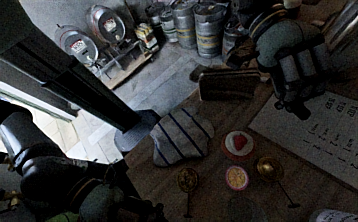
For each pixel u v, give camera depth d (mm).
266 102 361
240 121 358
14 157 258
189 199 300
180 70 1804
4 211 515
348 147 270
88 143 1593
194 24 1668
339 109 307
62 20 1642
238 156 271
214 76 320
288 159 289
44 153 266
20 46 521
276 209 256
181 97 1572
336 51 290
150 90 1758
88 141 1608
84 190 222
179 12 1552
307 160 277
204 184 307
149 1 2182
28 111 417
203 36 1534
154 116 1229
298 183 266
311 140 292
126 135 1192
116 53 2297
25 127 324
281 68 192
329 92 331
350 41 265
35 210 646
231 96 373
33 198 211
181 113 385
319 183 258
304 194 256
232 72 311
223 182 300
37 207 597
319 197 249
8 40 394
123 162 234
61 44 1428
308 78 182
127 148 1125
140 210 269
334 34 283
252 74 294
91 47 1599
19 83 1415
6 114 367
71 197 214
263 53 212
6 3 350
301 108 217
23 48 529
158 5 2200
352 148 267
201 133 337
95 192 224
